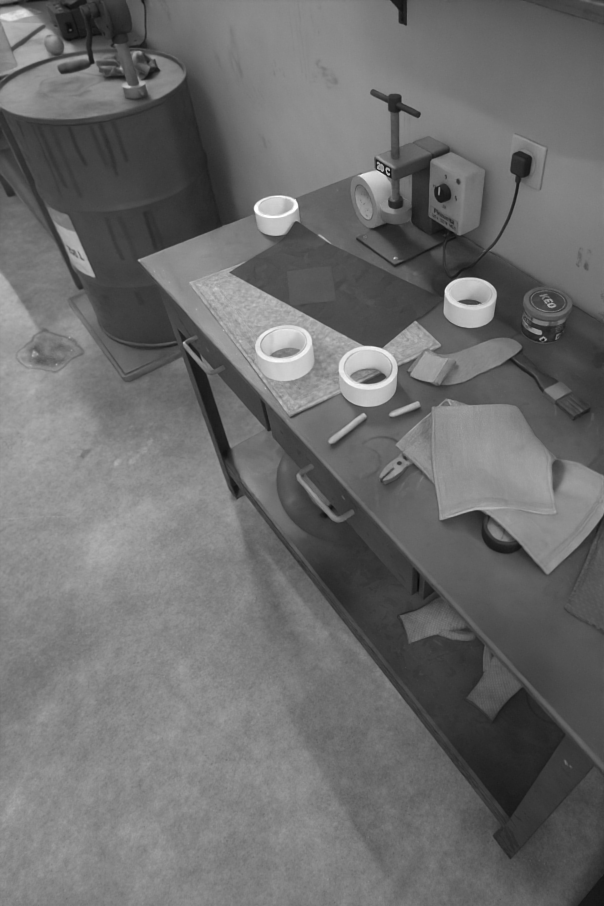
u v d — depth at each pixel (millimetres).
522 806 1092
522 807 1094
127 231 2070
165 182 2029
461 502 923
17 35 2360
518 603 837
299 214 1502
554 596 842
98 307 2369
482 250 1388
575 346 1173
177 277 1341
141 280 2211
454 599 842
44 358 2458
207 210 2251
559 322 1143
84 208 1998
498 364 1139
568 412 1059
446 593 848
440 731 1365
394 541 904
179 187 2076
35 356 2466
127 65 1849
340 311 1246
